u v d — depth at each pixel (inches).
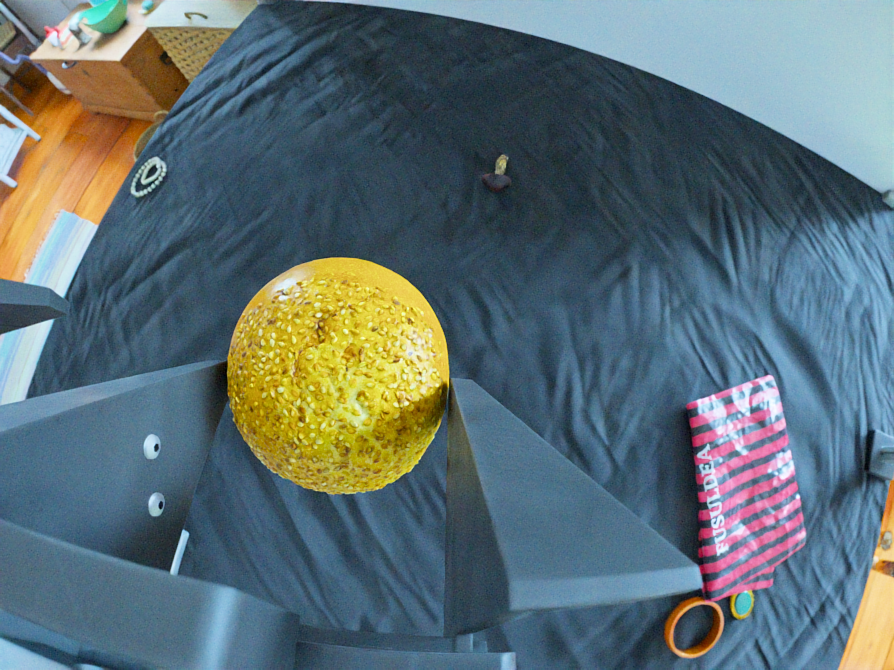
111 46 47.39
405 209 19.04
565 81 20.67
